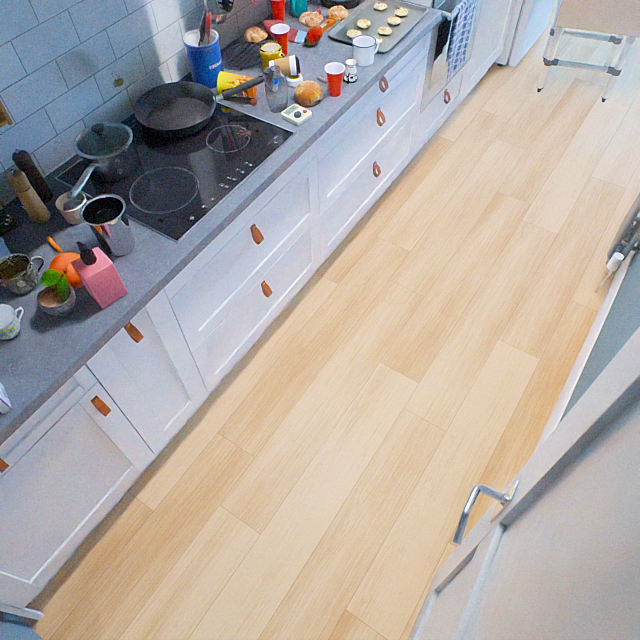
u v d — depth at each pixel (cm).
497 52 336.0
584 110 332.5
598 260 263.9
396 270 263.9
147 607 182.9
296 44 213.8
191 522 198.4
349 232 279.3
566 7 298.8
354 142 222.2
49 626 180.6
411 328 244.3
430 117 287.6
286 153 175.7
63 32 156.6
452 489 202.5
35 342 136.2
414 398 224.4
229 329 203.7
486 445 211.9
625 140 315.1
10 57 147.3
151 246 153.9
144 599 184.3
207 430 218.9
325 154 203.5
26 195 151.9
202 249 157.0
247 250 188.5
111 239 145.4
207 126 184.1
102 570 190.0
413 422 218.3
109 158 162.3
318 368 233.9
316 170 203.1
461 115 333.1
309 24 219.8
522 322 244.5
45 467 149.2
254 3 208.1
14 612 167.1
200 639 177.1
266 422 220.2
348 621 178.8
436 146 316.8
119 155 163.5
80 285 142.7
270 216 191.4
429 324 245.3
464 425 217.0
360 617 179.4
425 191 295.3
